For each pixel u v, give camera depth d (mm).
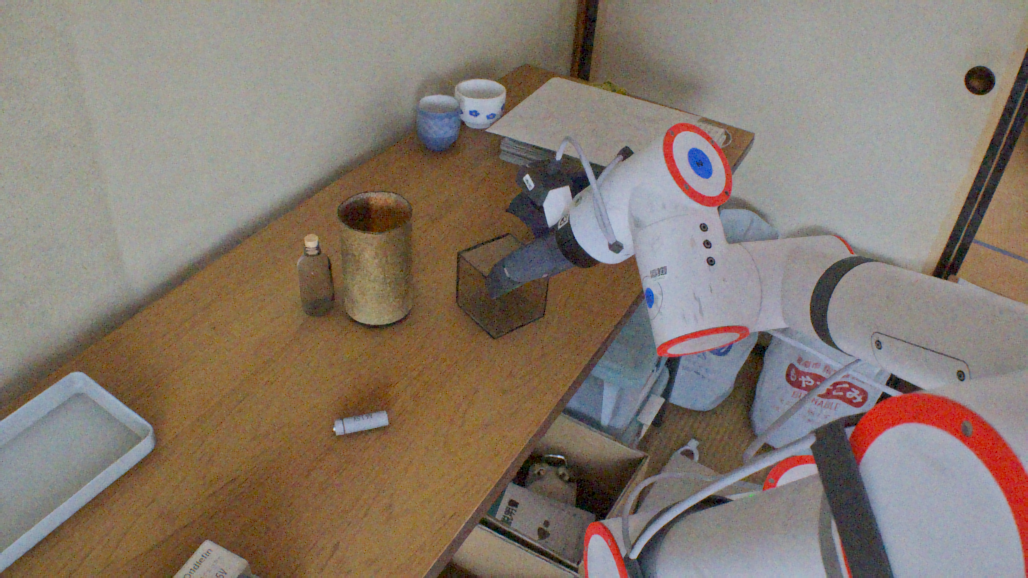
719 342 654
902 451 276
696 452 1748
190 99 905
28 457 705
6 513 652
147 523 668
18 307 786
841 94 1596
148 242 928
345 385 824
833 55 1562
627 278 1006
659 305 637
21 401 765
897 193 1641
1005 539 227
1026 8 1310
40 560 623
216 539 663
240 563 615
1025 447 228
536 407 819
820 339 608
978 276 2414
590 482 1553
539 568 1249
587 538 688
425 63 1327
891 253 1719
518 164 1219
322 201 1102
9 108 696
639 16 1743
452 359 867
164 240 951
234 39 930
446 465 750
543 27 1673
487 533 1271
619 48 1811
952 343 451
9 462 698
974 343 435
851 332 550
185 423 765
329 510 699
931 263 1679
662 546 574
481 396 826
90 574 620
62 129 761
